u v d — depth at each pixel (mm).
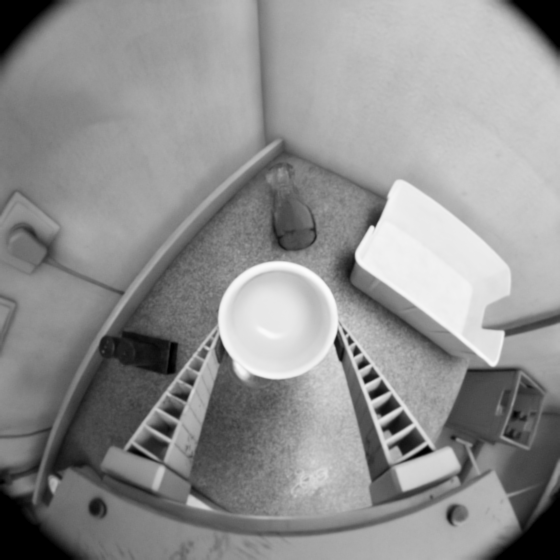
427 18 84
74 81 83
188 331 299
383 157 323
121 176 218
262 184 408
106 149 174
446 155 237
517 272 265
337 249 352
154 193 289
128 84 140
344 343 115
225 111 301
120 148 191
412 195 301
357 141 328
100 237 236
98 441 209
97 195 199
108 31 68
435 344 287
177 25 119
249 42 216
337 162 400
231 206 386
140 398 254
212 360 111
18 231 100
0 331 100
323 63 225
